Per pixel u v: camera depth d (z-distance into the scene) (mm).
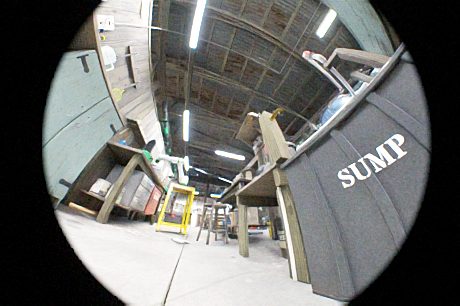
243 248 541
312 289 143
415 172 68
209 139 4740
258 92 2792
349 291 73
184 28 1964
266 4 1454
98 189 696
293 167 357
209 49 2317
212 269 324
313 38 1712
